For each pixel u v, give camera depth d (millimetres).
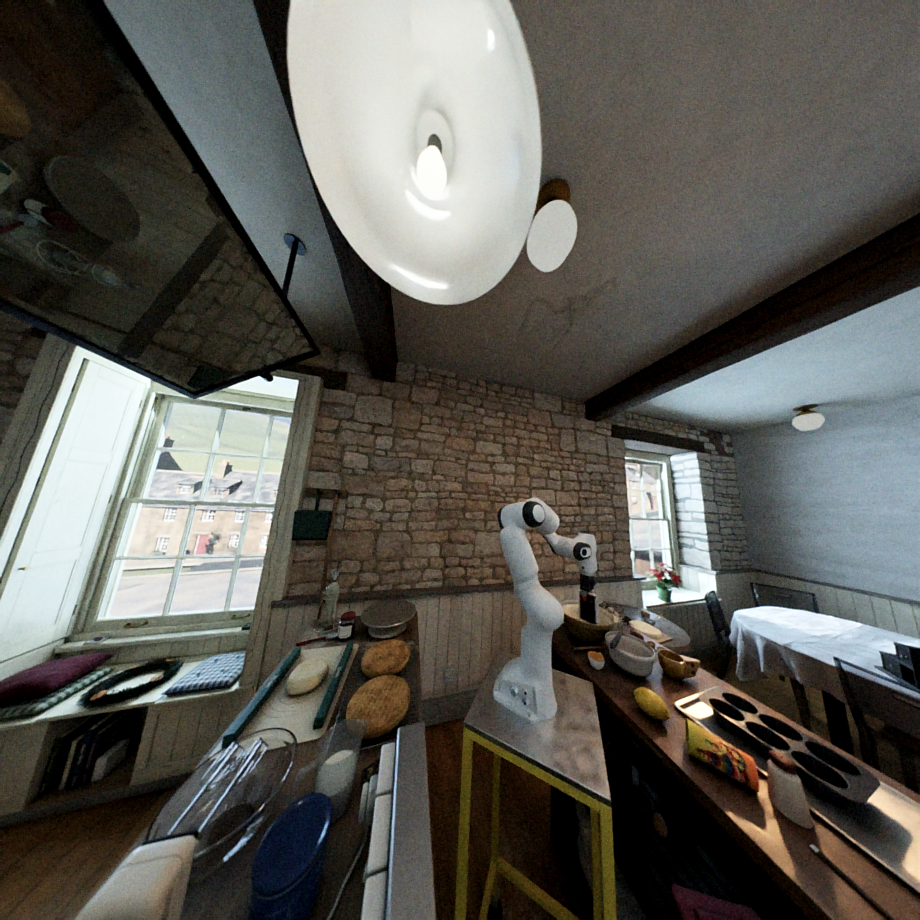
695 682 884
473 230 475
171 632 1505
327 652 946
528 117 303
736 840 482
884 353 1570
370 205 429
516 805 1153
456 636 1690
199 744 1207
